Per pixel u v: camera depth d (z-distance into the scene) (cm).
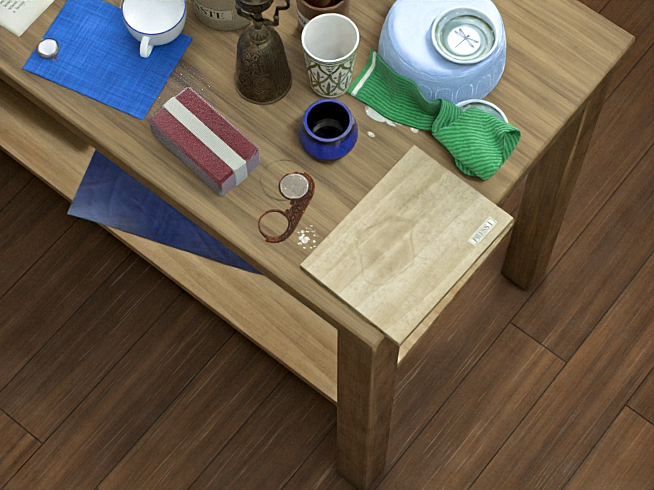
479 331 283.1
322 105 200.8
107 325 283.8
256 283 263.5
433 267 193.9
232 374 279.4
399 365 258.8
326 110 203.0
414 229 196.3
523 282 284.2
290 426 274.9
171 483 270.2
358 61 209.2
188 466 271.5
